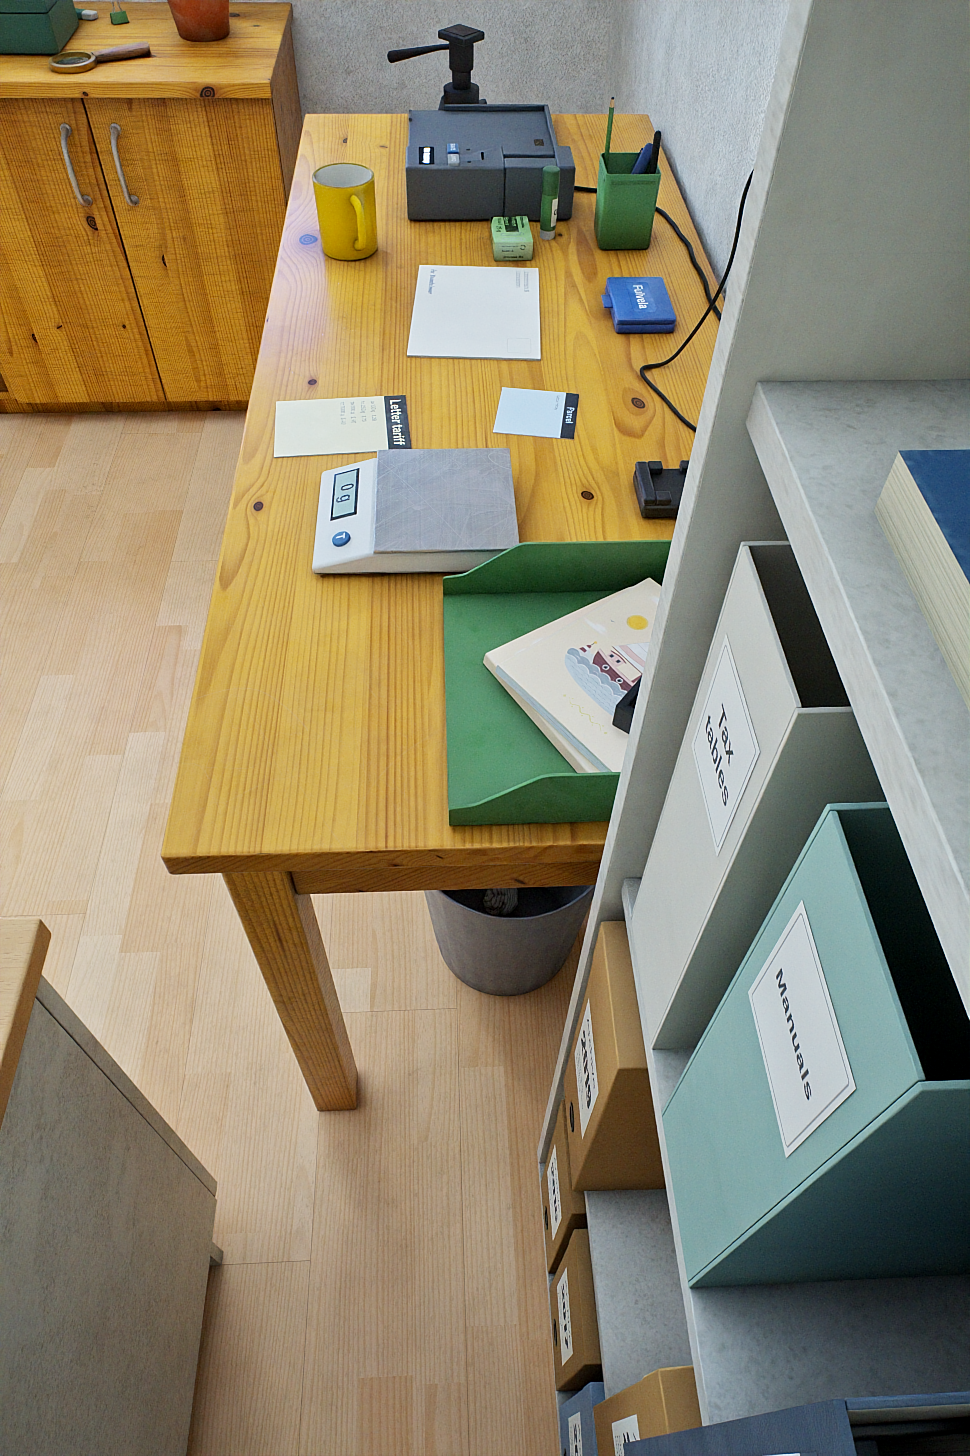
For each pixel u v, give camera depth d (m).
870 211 0.294
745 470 0.369
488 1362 1.124
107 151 1.822
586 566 0.856
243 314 2.087
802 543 0.298
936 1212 0.350
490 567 0.852
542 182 1.291
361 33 2.075
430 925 1.479
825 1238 0.382
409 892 1.515
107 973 1.421
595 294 1.246
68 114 1.771
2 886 1.510
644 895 0.555
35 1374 0.658
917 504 0.266
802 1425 0.203
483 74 2.147
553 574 0.862
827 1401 0.188
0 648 1.834
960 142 0.280
